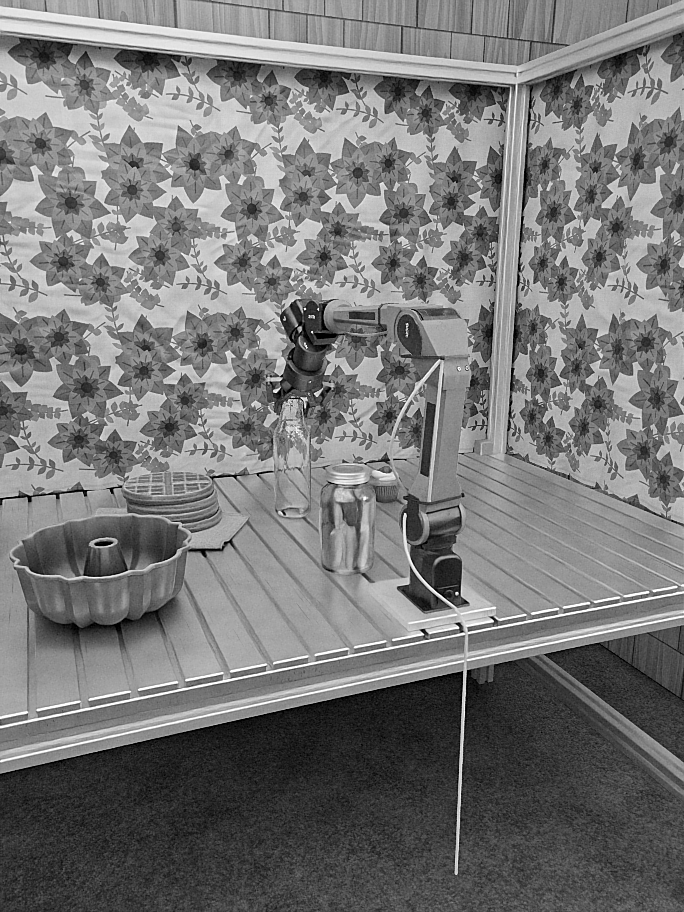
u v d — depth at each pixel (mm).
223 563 1339
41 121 1561
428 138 1861
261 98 1704
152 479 1523
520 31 1937
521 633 1159
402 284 1934
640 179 1580
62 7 1566
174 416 1788
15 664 1010
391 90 1802
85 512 1604
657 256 1565
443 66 1792
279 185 1757
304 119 1748
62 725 926
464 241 1966
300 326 1366
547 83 1830
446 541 1151
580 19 1990
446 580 1124
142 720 974
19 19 1470
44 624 1118
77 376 1697
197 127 1668
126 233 1659
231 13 1682
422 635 1092
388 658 1080
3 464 1685
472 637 1126
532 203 1922
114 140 1610
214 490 1521
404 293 1940
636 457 1668
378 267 1889
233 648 1049
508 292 1999
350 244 1858
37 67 1537
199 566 1326
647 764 1627
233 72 1664
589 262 1748
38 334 1643
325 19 1757
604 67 1656
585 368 1790
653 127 1541
